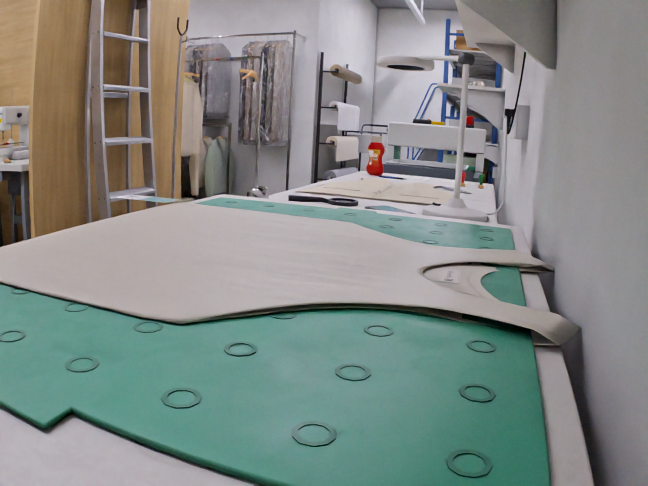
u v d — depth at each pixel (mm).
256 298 401
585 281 382
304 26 4908
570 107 524
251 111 4833
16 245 505
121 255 499
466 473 200
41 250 496
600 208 355
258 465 203
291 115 4853
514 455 212
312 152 5197
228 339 329
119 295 386
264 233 638
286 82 4800
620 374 248
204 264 486
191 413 238
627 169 284
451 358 318
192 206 812
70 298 372
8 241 3084
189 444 212
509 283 490
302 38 4943
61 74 2113
